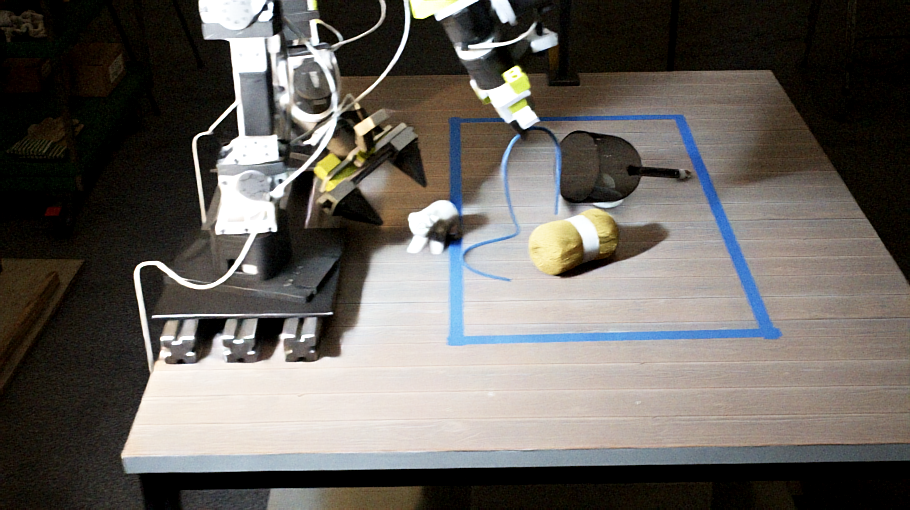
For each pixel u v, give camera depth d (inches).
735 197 73.99
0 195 143.46
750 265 66.79
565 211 72.69
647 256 67.82
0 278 125.13
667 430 54.15
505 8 55.98
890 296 63.77
